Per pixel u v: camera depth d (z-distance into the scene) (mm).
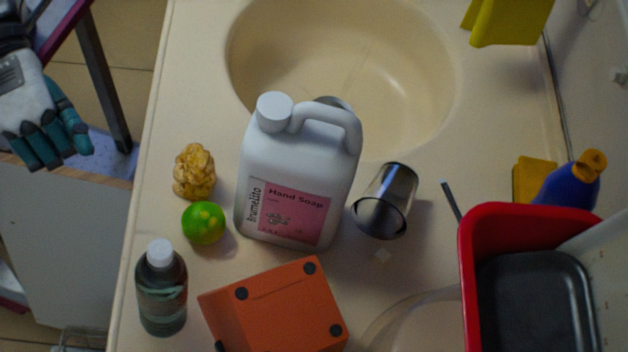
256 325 927
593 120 1187
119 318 1038
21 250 1458
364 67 1562
